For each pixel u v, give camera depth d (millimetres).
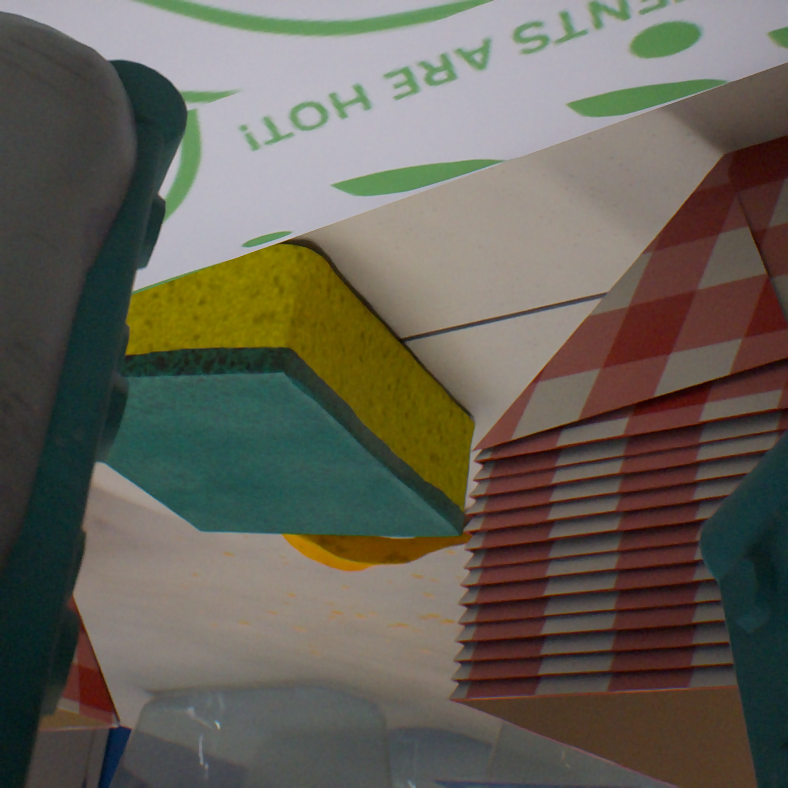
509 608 194
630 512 188
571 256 263
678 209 244
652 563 182
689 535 181
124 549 453
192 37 96
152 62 97
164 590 485
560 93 101
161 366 270
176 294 277
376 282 282
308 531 330
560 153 236
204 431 288
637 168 236
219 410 278
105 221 53
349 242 271
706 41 97
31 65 56
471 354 302
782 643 65
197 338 271
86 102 56
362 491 303
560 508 195
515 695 187
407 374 303
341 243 272
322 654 522
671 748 216
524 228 257
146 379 272
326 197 110
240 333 267
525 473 202
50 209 52
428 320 292
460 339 297
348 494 306
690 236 217
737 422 184
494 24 94
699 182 237
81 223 52
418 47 96
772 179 216
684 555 180
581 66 98
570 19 94
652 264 217
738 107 219
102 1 95
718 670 171
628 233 253
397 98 99
